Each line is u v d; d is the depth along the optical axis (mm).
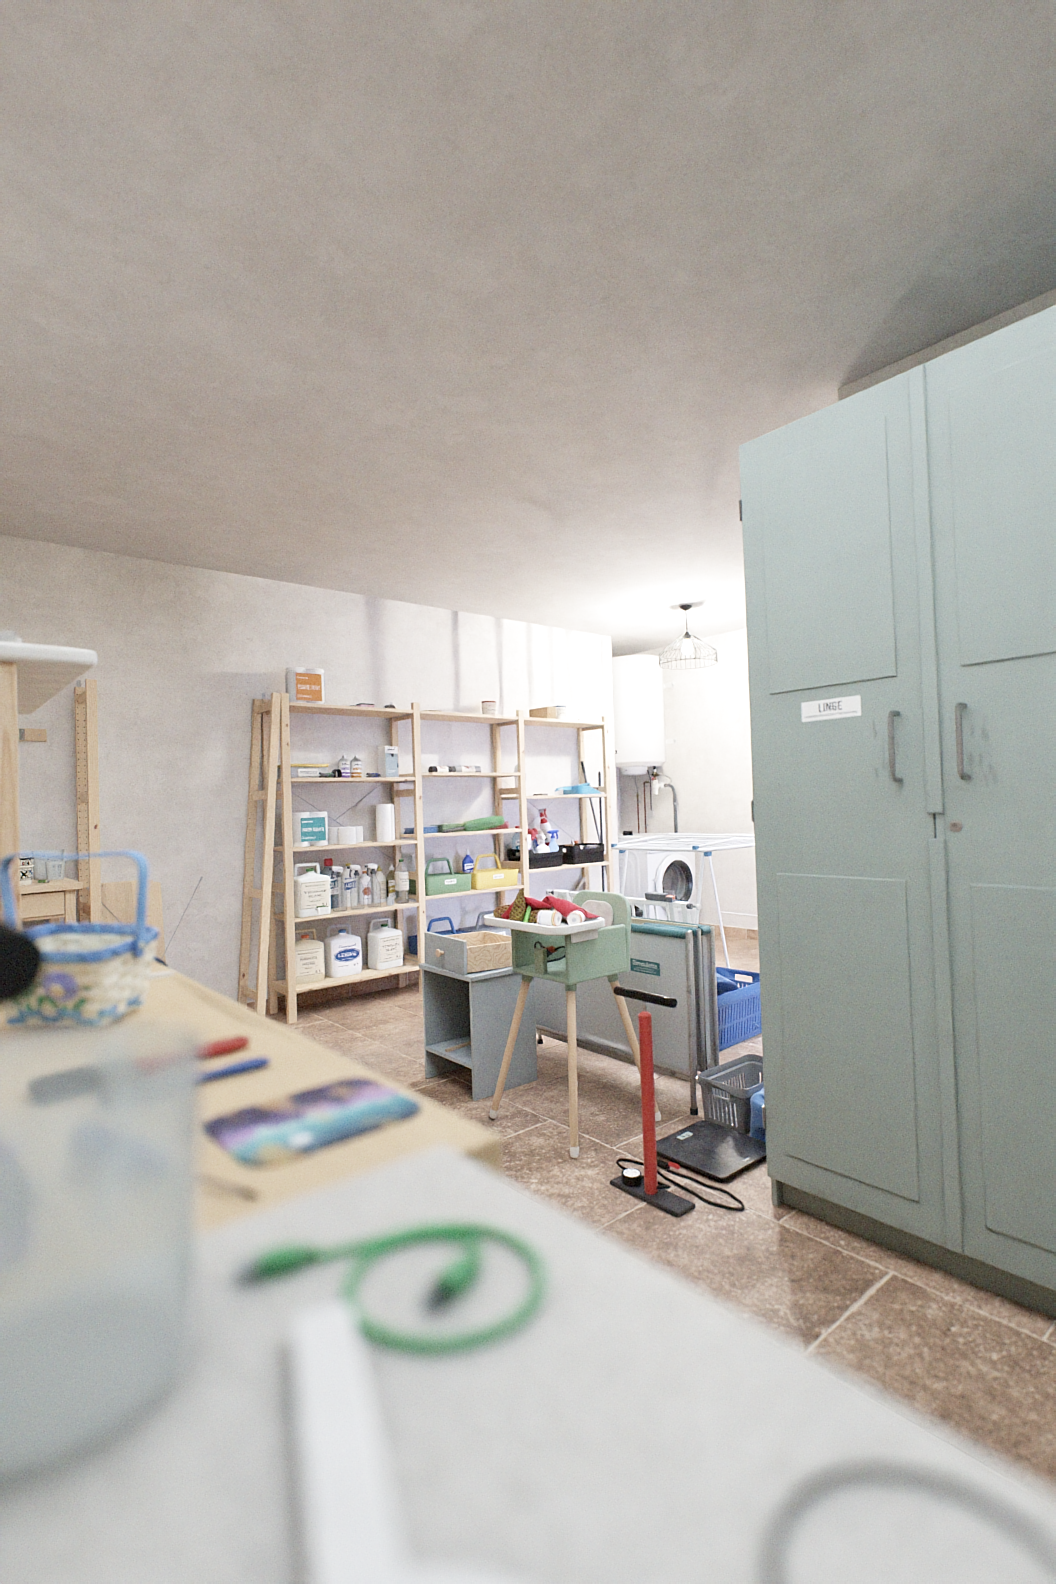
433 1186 484
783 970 2069
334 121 1507
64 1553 250
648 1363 326
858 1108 1912
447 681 5237
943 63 1428
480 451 2931
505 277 1969
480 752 5395
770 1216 2073
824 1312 1682
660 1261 1887
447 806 5198
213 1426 300
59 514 3406
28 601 3684
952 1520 252
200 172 1616
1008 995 1653
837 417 1940
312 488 3218
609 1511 259
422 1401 309
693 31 1353
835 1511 256
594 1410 302
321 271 1925
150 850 3991
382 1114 695
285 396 2499
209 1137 662
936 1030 1771
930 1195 1785
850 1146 1929
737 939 6129
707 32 1356
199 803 4157
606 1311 360
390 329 2167
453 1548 248
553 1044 3612
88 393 2443
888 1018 1852
